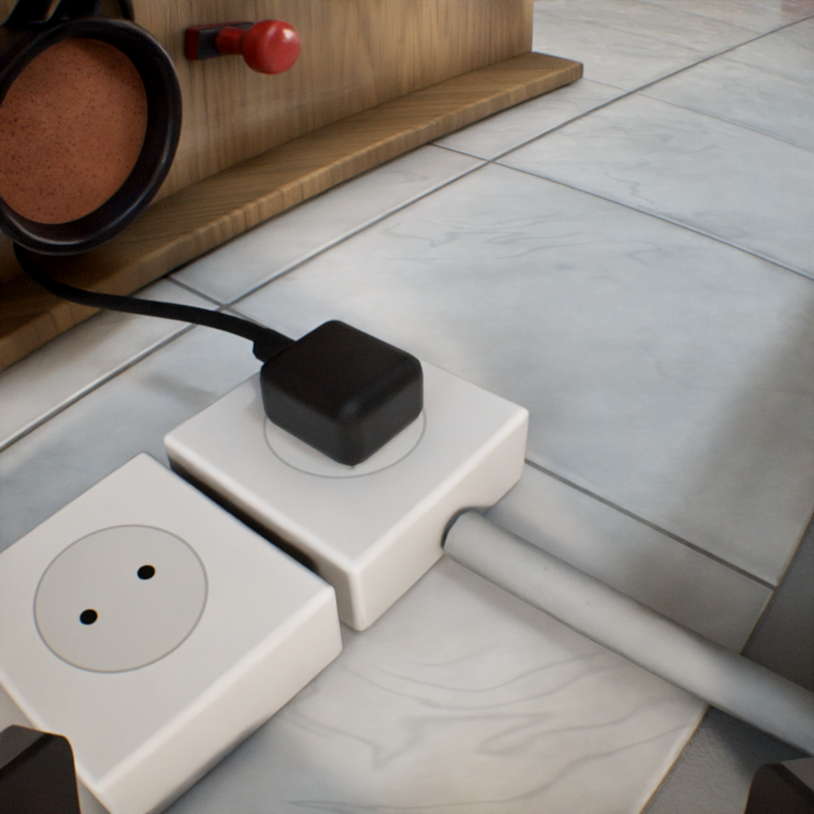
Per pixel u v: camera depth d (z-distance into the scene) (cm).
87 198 28.0
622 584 24.5
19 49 22.6
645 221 43.2
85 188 27.7
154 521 22.3
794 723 18.3
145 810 17.6
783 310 36.5
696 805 18.6
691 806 18.6
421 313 36.1
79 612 19.7
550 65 60.8
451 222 42.7
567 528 26.4
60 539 21.7
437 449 24.6
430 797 19.2
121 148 28.2
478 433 25.1
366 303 36.7
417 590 24.5
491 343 34.3
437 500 23.3
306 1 43.5
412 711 21.3
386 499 23.0
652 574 24.8
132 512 22.6
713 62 71.9
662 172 48.6
